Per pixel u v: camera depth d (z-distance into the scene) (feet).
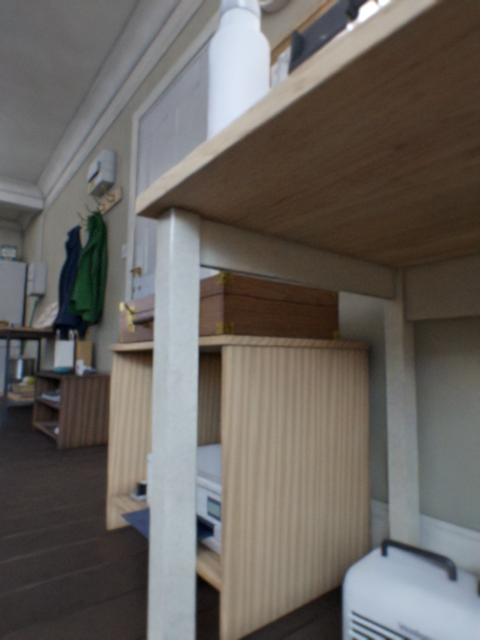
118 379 3.846
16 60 8.398
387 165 1.314
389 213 1.747
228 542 2.236
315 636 2.251
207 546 2.666
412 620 1.472
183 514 1.600
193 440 1.655
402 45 0.805
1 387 15.881
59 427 7.015
